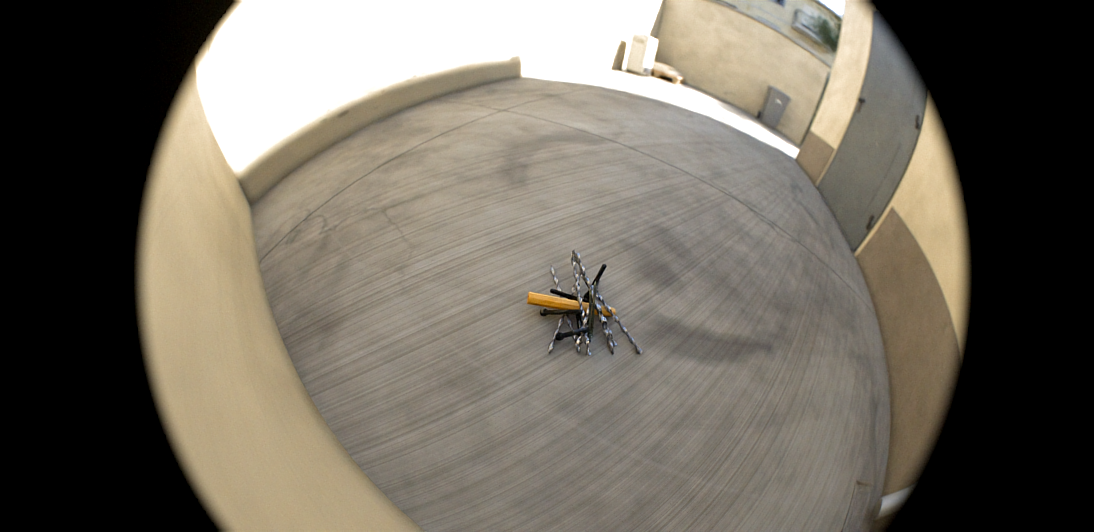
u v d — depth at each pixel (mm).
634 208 656
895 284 421
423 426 298
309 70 512
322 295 396
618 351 405
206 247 129
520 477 274
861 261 746
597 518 242
